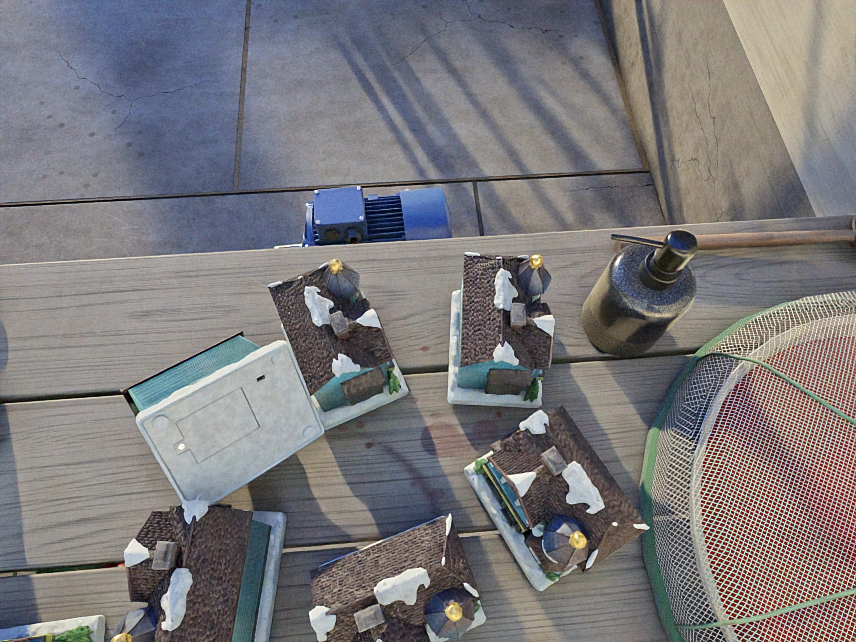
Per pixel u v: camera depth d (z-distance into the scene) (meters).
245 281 0.554
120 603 0.437
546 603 0.443
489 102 1.640
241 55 1.698
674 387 0.502
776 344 0.500
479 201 1.501
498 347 0.409
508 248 0.575
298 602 0.440
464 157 1.555
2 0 1.775
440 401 0.508
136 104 1.611
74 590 0.440
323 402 0.461
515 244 0.577
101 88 1.633
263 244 1.432
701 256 0.576
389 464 0.485
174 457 0.373
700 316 0.548
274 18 1.766
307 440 0.434
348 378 0.439
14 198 1.471
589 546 0.369
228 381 0.386
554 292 0.555
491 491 0.460
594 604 0.443
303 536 0.460
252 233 1.444
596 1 1.829
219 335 0.530
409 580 0.344
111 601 0.437
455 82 1.670
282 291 0.446
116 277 0.553
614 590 0.447
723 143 1.202
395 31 1.753
